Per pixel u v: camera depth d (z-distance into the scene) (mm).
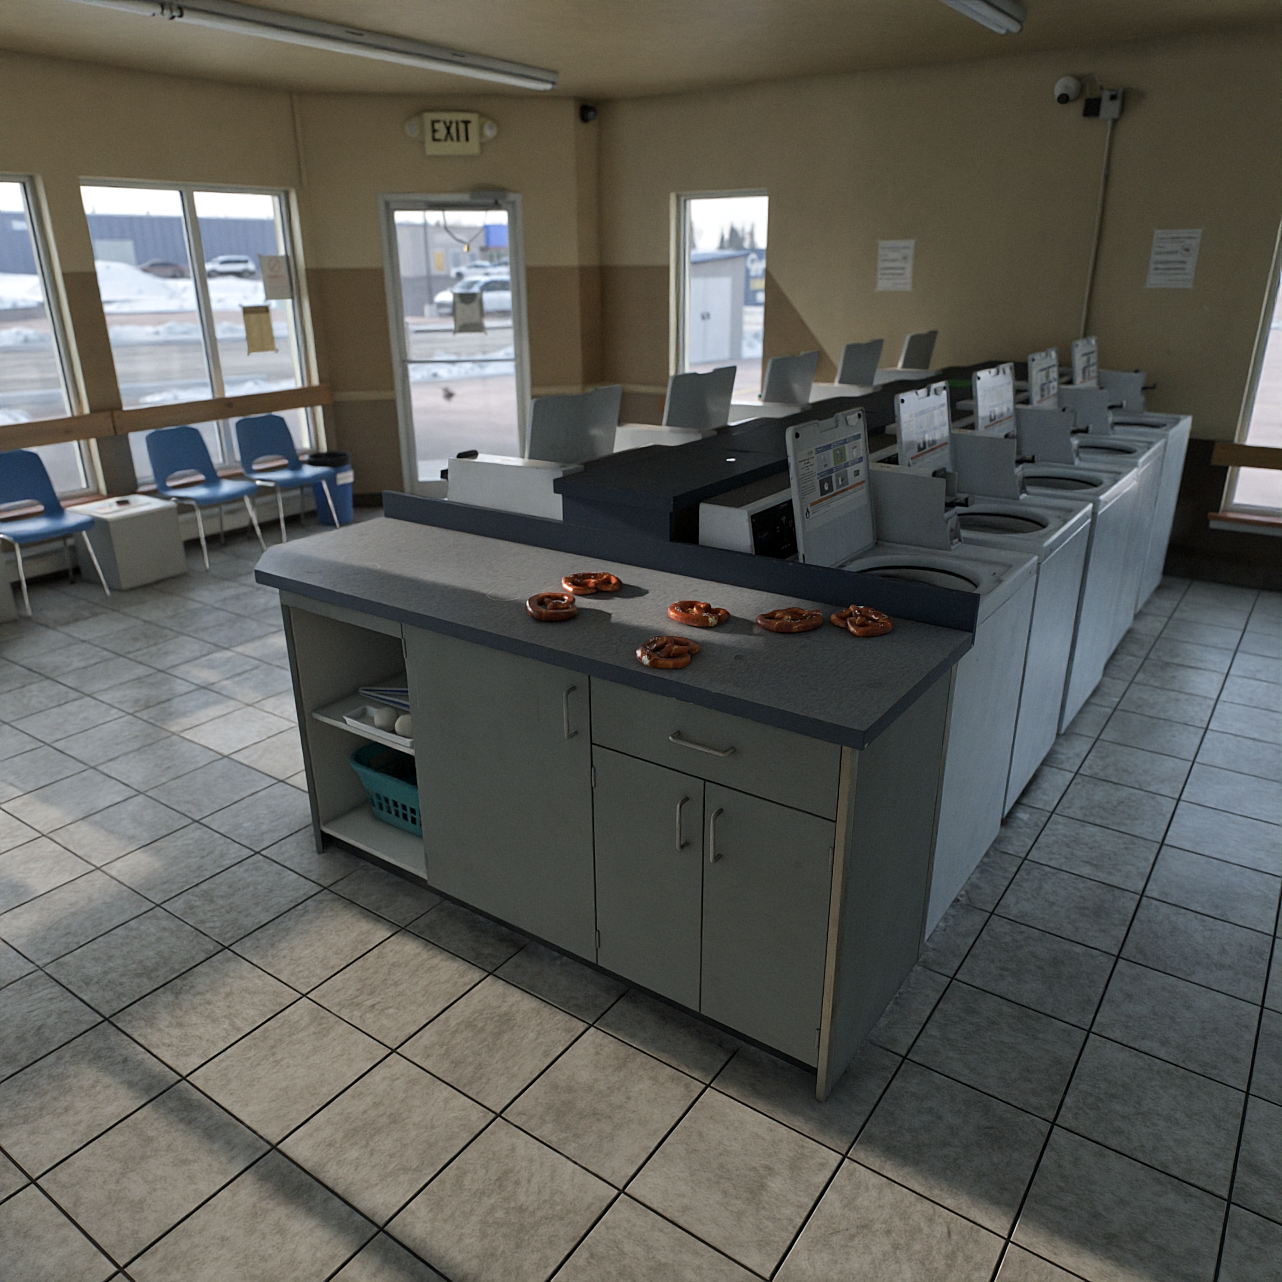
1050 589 3022
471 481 3051
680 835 2096
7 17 4315
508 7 4209
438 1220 1881
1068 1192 1927
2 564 4937
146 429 5898
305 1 4086
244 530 6628
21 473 5289
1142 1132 2058
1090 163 5222
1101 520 3464
